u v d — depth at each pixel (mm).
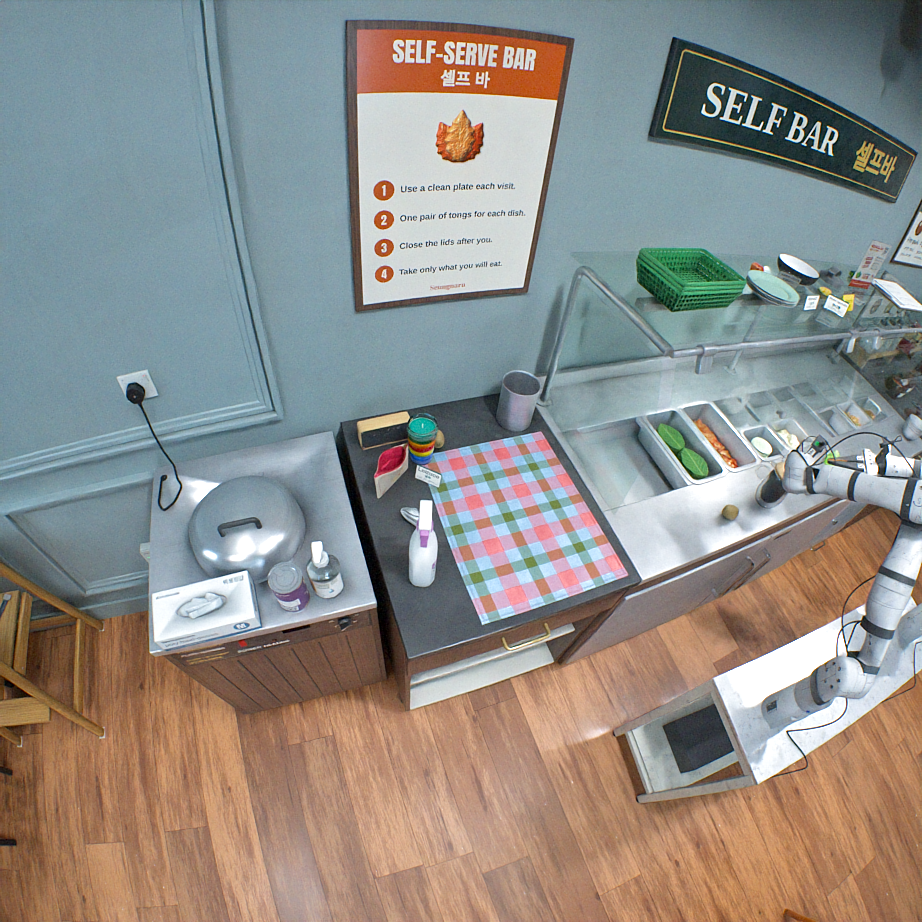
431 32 702
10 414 982
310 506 1231
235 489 1142
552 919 1229
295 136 799
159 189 776
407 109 813
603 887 1299
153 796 1379
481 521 1237
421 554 1007
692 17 759
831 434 1608
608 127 961
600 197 1111
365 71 731
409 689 1359
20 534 1252
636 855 1371
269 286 1032
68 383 1000
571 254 1229
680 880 1296
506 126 894
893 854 1202
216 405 1230
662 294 1020
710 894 1247
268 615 1030
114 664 1678
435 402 1510
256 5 583
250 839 1342
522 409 1381
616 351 1596
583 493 1320
